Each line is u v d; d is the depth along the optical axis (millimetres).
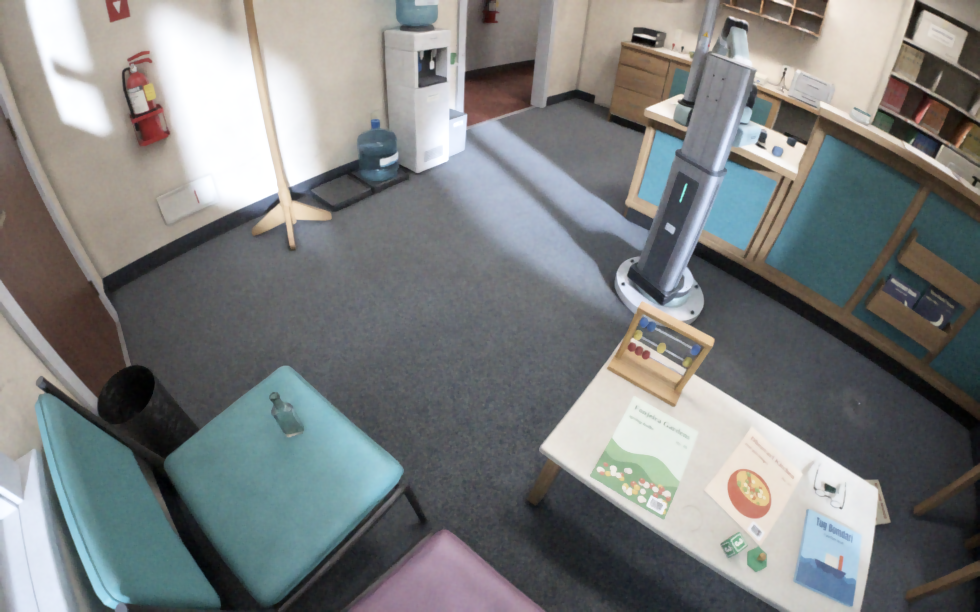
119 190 1623
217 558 948
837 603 515
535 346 1664
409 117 2532
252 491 737
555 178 2806
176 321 1672
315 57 2107
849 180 1349
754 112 2754
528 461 1280
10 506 324
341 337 1666
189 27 1509
